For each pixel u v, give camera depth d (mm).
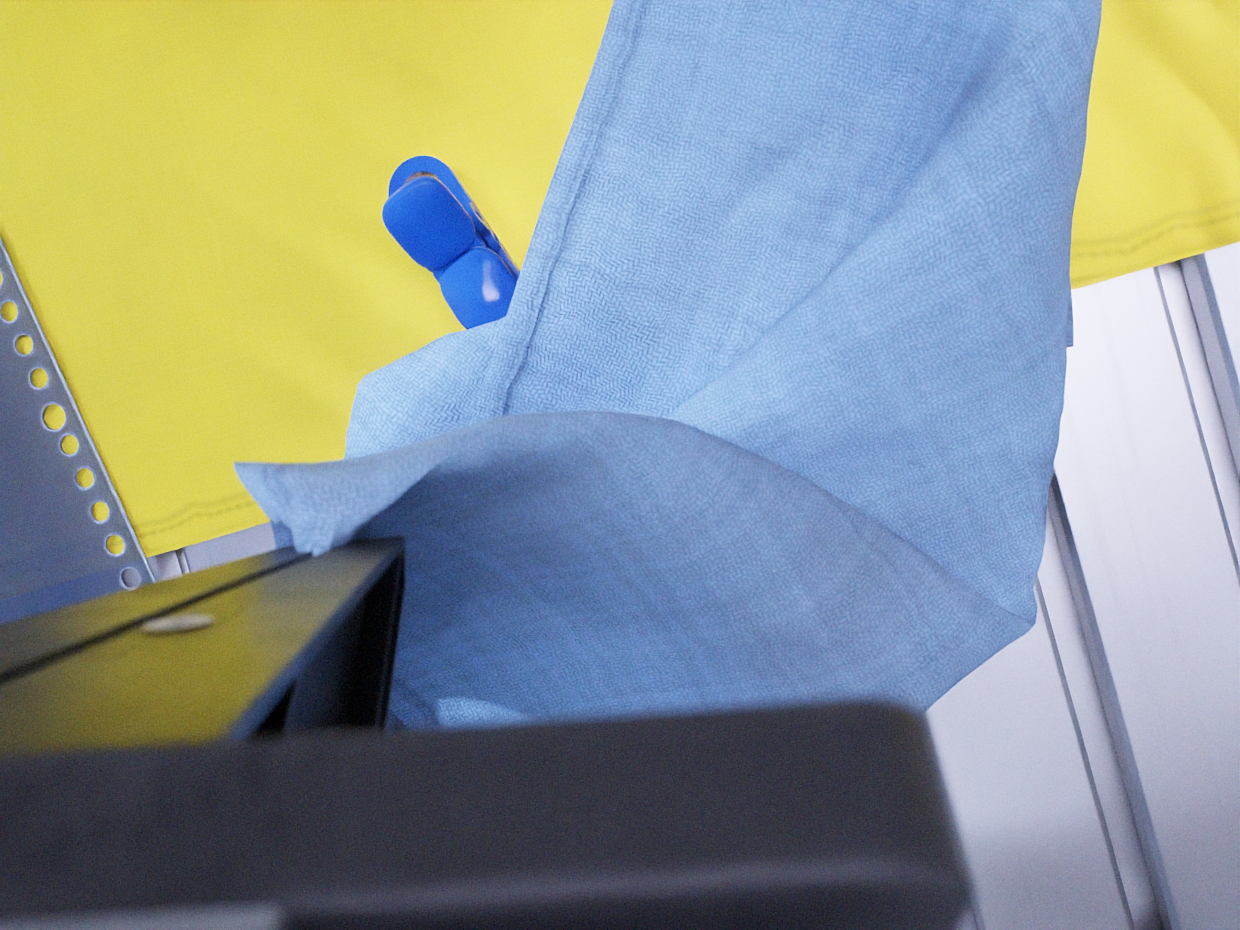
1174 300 243
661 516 186
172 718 52
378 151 257
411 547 183
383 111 256
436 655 231
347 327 261
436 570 197
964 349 213
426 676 237
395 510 155
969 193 200
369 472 140
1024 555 237
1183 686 237
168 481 272
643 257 235
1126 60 229
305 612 83
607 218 235
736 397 227
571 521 182
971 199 200
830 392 220
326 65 258
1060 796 243
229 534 271
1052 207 203
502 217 253
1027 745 244
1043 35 198
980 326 210
